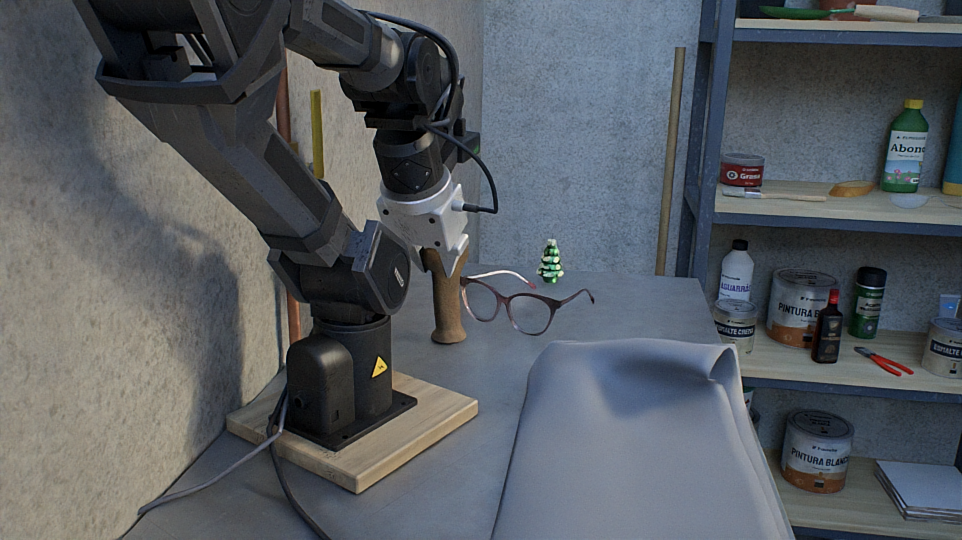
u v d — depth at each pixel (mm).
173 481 573
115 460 499
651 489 563
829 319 1717
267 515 530
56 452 441
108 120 469
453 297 821
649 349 681
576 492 538
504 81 1939
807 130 1859
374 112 661
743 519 532
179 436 577
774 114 1860
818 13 1531
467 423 659
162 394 550
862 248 1919
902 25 1465
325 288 593
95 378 473
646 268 2022
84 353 461
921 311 1941
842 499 1885
